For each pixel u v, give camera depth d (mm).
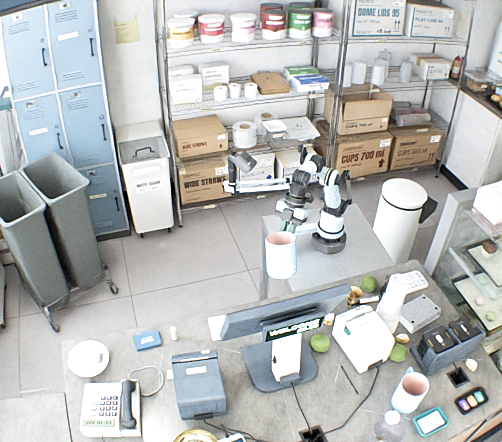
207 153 3401
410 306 1670
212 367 1329
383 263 1965
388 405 1373
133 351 1524
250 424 1325
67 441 1217
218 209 3622
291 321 1241
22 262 2284
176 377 1294
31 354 2466
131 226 3435
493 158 3471
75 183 2538
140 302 2857
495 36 3812
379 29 2964
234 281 3030
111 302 2843
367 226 2160
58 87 2463
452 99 3737
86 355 1454
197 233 3394
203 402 1263
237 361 1513
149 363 1489
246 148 3487
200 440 1273
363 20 2877
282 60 3356
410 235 2919
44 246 2337
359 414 1351
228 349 1551
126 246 3261
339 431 1305
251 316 1214
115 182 3014
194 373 1309
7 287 2875
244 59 3253
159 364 1489
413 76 3834
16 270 2718
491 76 3878
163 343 1559
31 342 2536
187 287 2975
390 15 2917
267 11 2760
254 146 3513
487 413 1309
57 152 2722
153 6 2744
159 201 3106
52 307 2575
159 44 2802
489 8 3576
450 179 4021
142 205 3078
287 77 3263
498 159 3504
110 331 2662
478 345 1548
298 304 1250
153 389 1409
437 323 1641
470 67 3968
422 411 1346
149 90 3160
